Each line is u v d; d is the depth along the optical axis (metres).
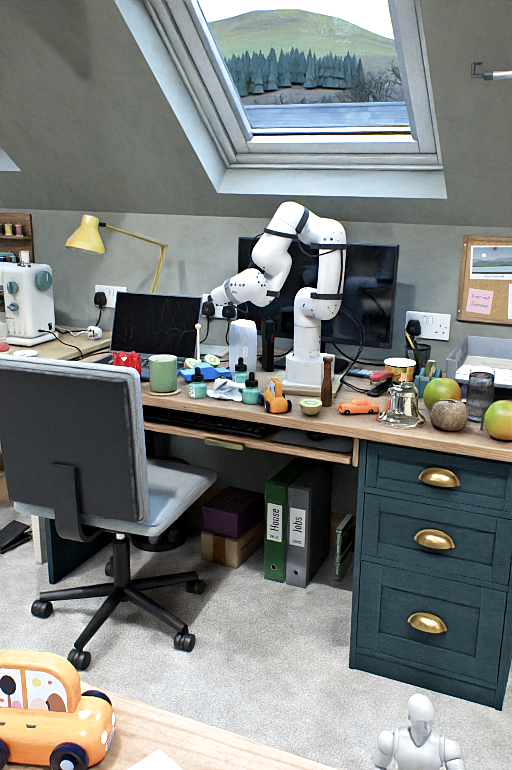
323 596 2.507
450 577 1.947
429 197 2.298
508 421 1.780
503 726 1.928
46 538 2.521
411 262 2.468
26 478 2.025
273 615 2.398
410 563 1.985
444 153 2.106
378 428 1.904
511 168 2.086
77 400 1.878
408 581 2.000
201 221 2.749
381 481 1.962
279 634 2.300
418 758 0.444
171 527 2.770
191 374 2.269
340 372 2.427
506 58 1.766
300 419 1.972
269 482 2.517
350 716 1.958
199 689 2.053
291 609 2.431
